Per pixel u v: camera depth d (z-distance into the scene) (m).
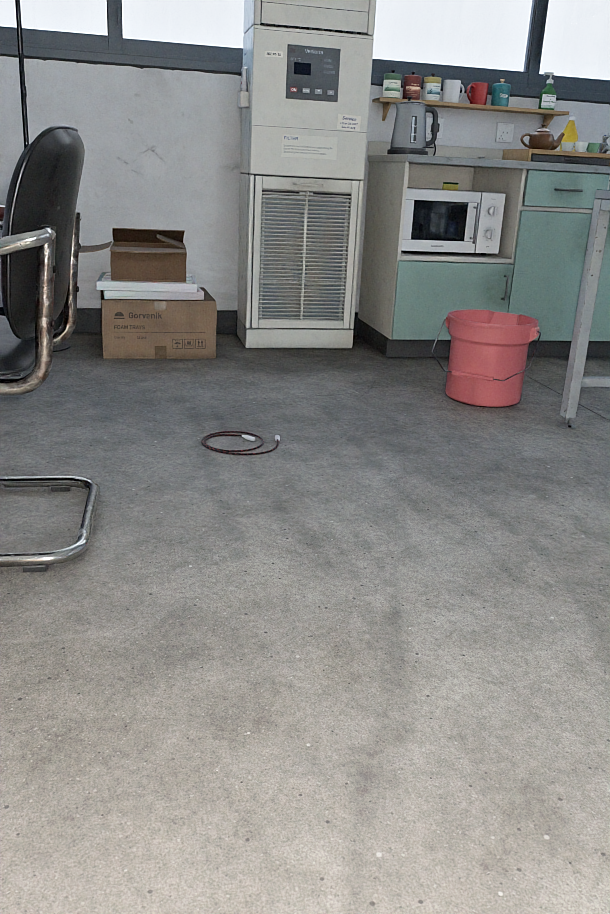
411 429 2.597
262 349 3.616
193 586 1.562
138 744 1.132
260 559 1.684
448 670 1.340
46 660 1.309
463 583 1.630
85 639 1.371
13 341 1.566
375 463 2.276
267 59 3.237
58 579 1.561
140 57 3.432
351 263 3.588
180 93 3.510
